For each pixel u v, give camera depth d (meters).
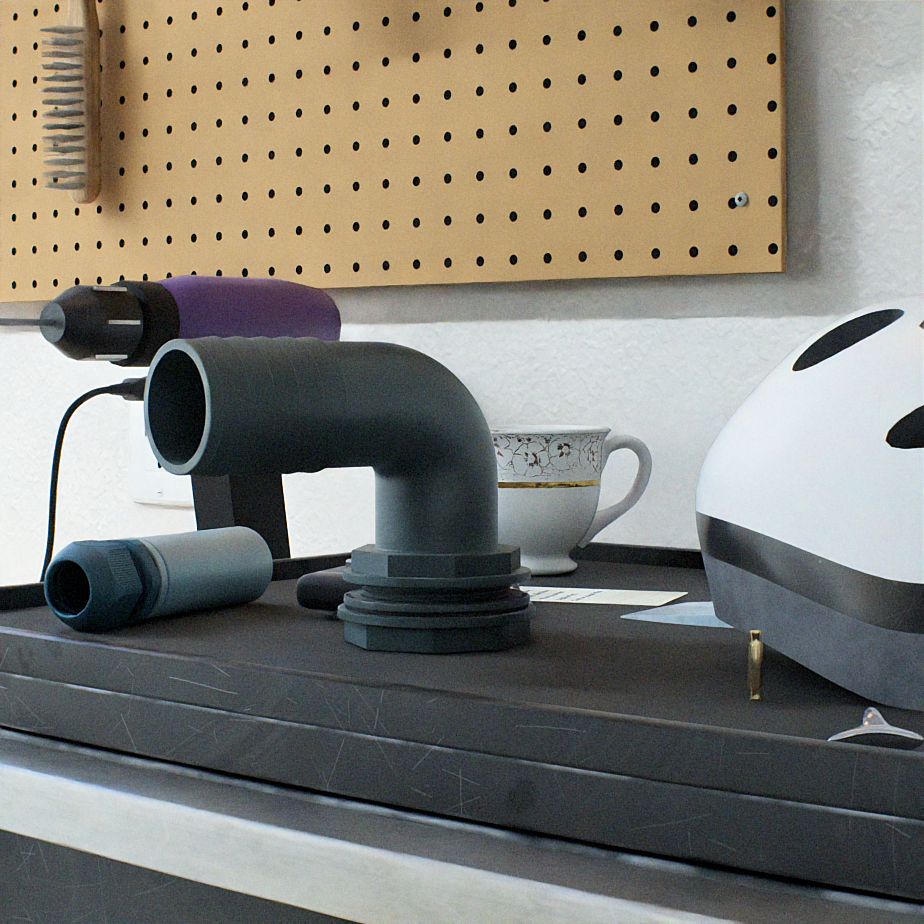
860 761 0.522
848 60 1.058
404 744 0.630
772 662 0.749
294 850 0.615
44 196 1.475
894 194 1.043
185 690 0.697
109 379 1.468
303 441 0.743
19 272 1.498
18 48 1.492
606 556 1.141
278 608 0.923
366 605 0.785
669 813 0.563
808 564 0.665
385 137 1.248
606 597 0.959
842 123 1.062
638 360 1.156
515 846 0.596
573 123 1.151
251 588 0.924
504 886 0.560
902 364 0.668
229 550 0.909
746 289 1.106
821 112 1.070
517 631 0.798
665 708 0.650
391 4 1.241
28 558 1.540
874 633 0.647
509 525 1.051
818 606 0.661
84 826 0.683
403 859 0.585
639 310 1.154
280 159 1.309
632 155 1.125
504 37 1.182
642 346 1.154
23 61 1.488
